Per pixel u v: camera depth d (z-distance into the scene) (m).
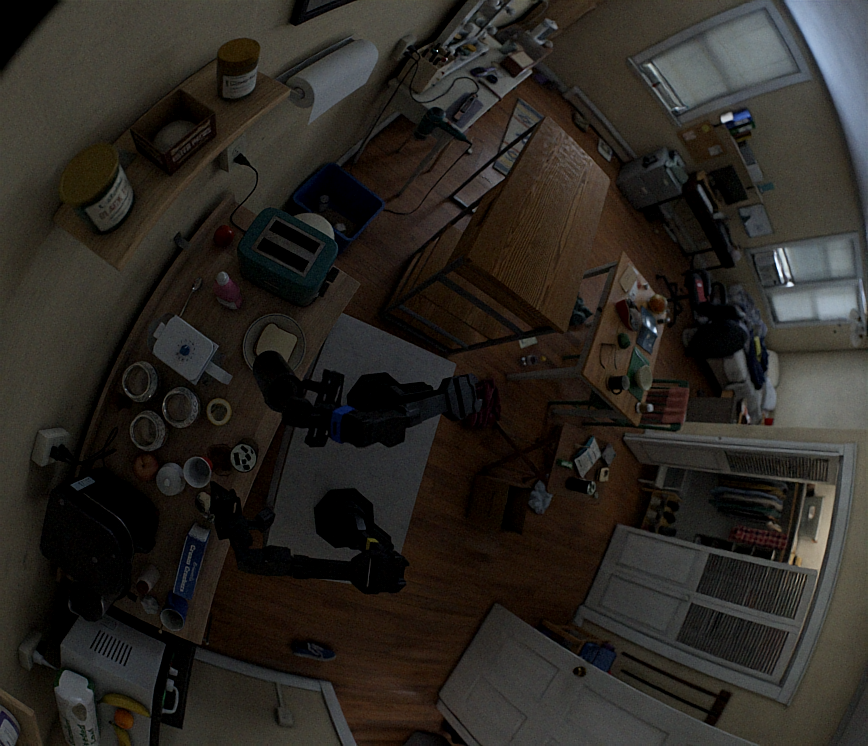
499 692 1.852
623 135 3.044
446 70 1.205
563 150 1.370
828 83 1.096
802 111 1.603
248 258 0.670
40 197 0.132
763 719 1.281
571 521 2.850
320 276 0.779
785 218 2.812
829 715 0.935
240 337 0.817
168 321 0.541
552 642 1.887
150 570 0.612
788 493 2.580
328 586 1.740
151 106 0.235
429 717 2.085
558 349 2.708
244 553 0.547
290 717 1.158
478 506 2.205
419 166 1.626
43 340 0.270
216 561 0.764
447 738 2.173
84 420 0.515
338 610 1.763
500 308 1.802
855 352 3.587
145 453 0.621
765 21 1.038
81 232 0.219
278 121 0.687
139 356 0.637
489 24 1.155
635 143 3.073
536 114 2.575
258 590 1.502
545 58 2.451
